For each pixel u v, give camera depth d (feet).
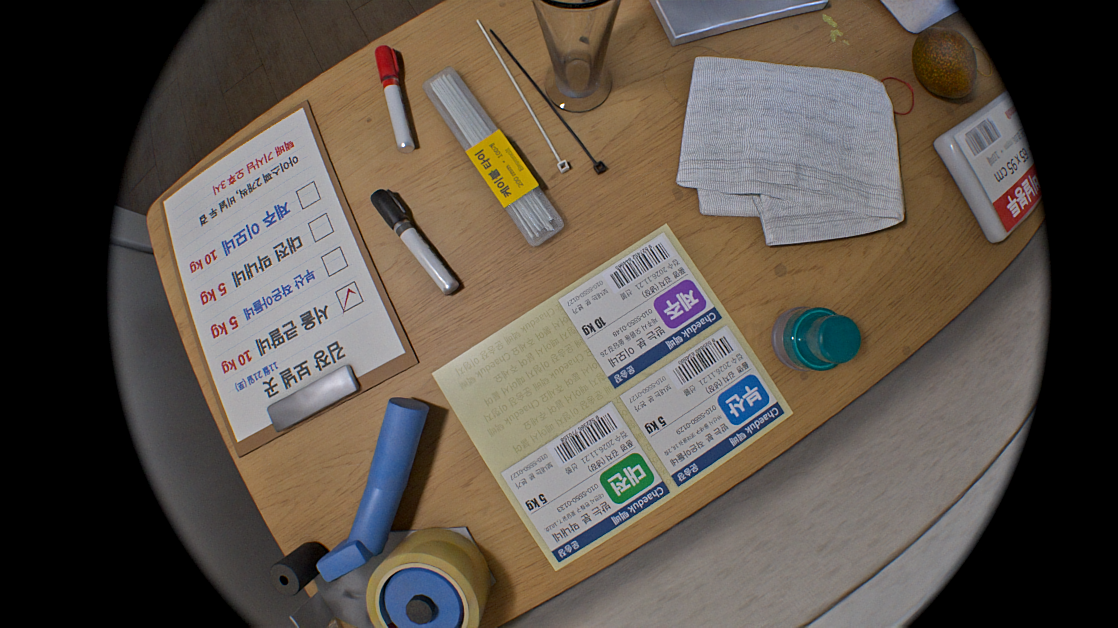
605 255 1.301
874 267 1.288
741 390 1.244
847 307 1.274
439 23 1.405
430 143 1.350
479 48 1.390
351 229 1.310
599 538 1.201
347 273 1.292
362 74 1.385
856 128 1.254
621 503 1.209
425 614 1.002
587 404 1.247
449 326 1.281
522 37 1.393
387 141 1.354
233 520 1.360
